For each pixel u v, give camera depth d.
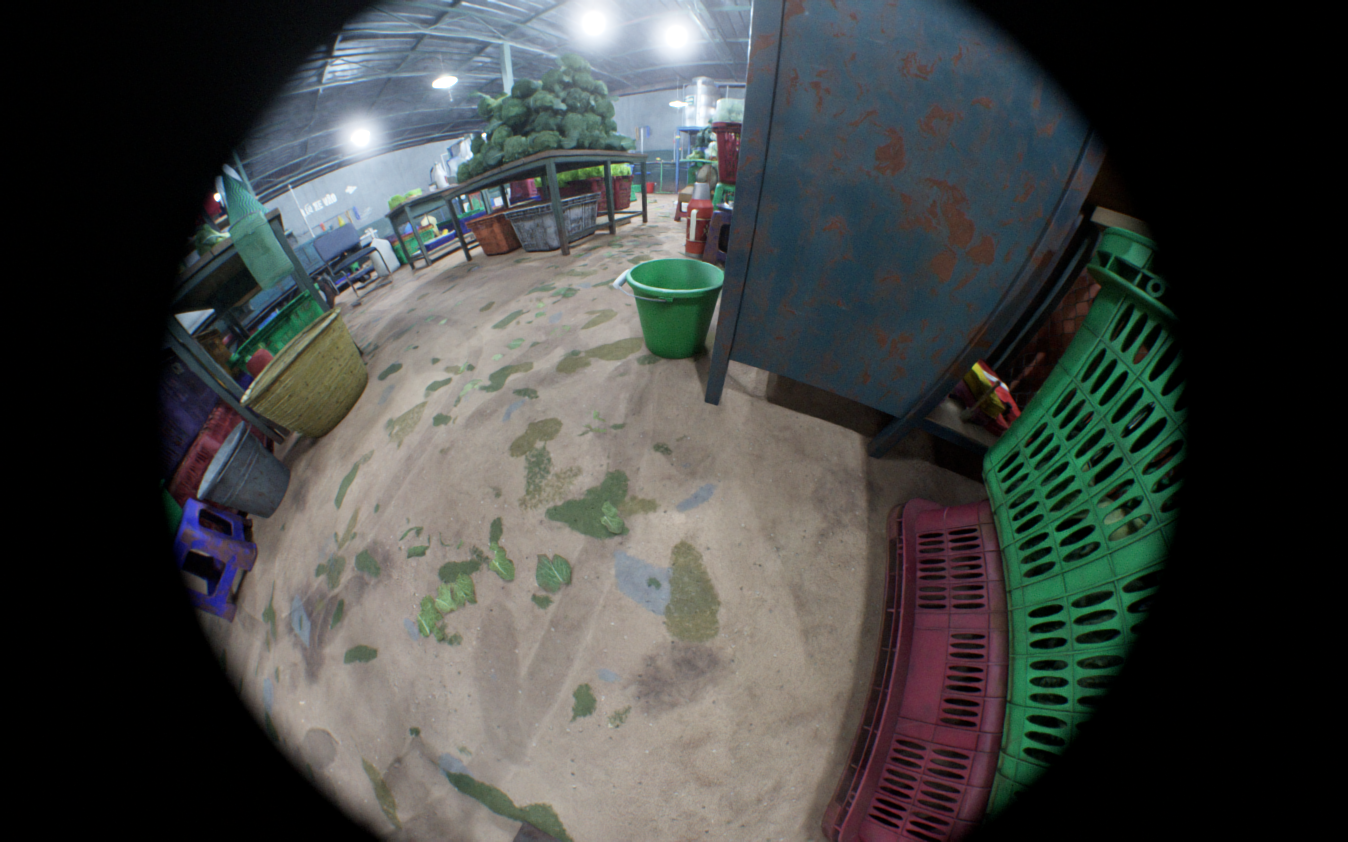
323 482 0.338
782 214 0.230
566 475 0.419
